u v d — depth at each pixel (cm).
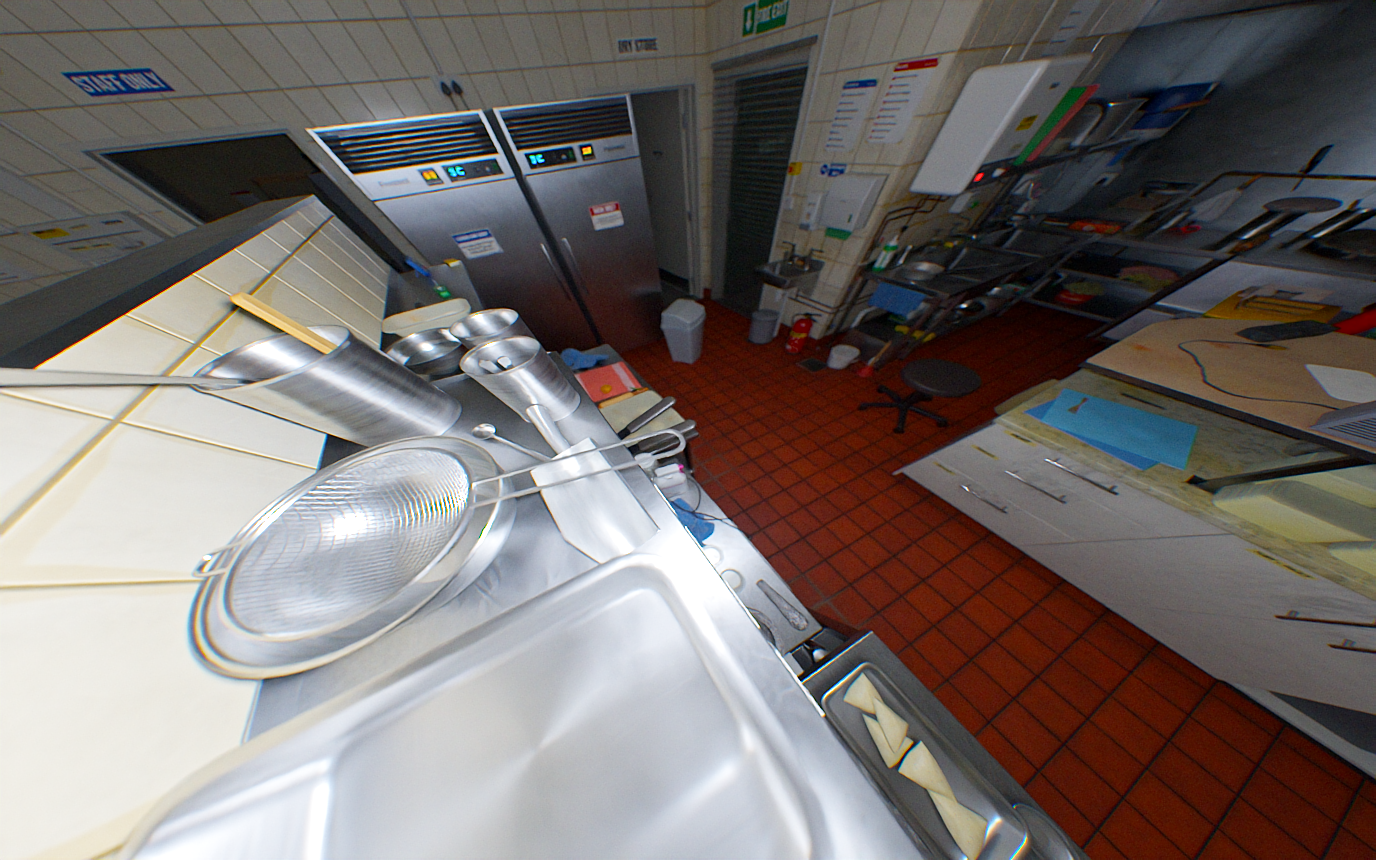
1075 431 103.2
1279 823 89.6
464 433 36.8
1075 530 114.0
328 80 143.6
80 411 20.1
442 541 26.9
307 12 128.8
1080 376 121.1
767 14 156.3
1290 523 74.3
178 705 16.4
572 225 177.6
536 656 19.1
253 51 130.4
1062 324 267.8
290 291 46.8
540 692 17.9
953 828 50.1
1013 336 262.3
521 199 157.0
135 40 118.5
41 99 119.5
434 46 148.9
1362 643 74.8
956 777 54.9
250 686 19.0
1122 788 96.3
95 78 120.7
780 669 19.0
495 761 16.1
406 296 84.6
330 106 149.5
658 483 85.0
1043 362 236.1
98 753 13.9
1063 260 229.5
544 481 28.1
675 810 14.3
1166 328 94.2
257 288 41.3
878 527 160.1
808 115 166.6
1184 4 134.4
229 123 141.2
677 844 13.1
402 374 32.3
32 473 17.0
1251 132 182.8
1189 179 205.9
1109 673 114.4
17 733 12.8
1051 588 134.5
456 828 14.6
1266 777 95.3
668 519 26.6
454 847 14.2
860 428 207.3
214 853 12.6
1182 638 106.1
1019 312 286.9
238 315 35.7
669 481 84.4
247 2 122.1
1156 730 103.9
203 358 29.1
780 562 152.3
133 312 26.4
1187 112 194.0
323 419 28.2
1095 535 109.4
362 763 16.5
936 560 146.5
